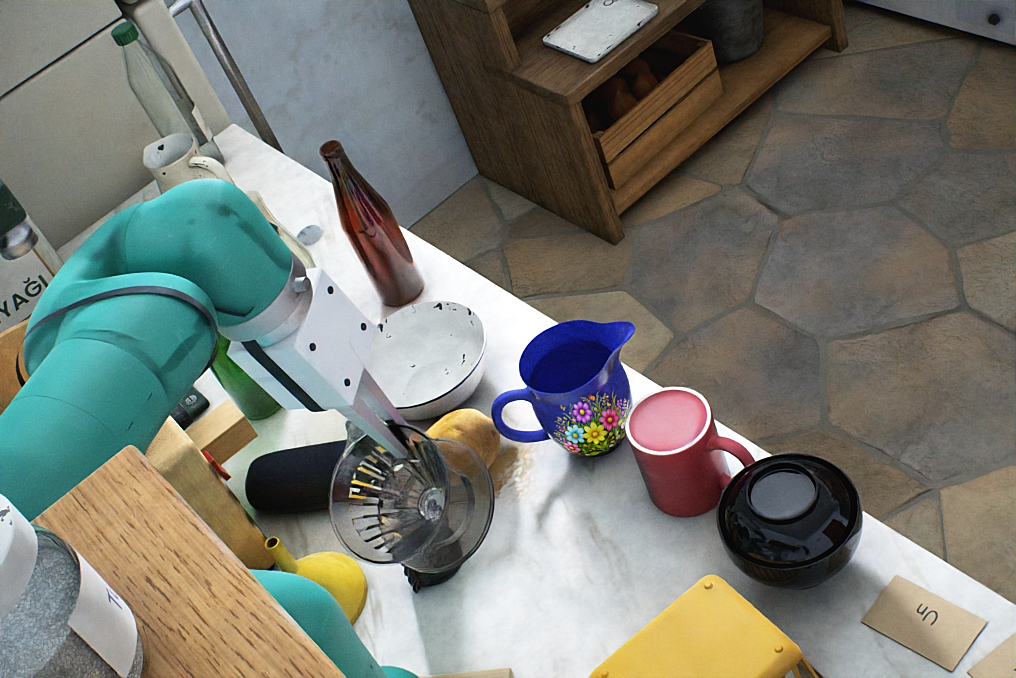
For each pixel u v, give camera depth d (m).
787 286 2.624
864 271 2.588
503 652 1.175
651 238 2.850
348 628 0.959
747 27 3.010
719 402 2.466
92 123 1.875
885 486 2.223
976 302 2.445
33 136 1.828
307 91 2.811
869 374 2.404
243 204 0.861
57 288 0.817
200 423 1.303
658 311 2.688
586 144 2.683
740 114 3.060
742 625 1.028
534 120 2.763
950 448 2.237
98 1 1.809
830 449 2.311
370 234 1.677
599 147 2.802
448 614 1.223
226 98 2.693
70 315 0.784
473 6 2.634
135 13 1.856
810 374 2.446
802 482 1.090
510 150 2.963
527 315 1.479
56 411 0.709
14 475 0.681
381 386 1.441
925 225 2.628
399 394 1.438
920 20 3.103
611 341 1.255
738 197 2.857
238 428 1.294
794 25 3.112
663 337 2.629
